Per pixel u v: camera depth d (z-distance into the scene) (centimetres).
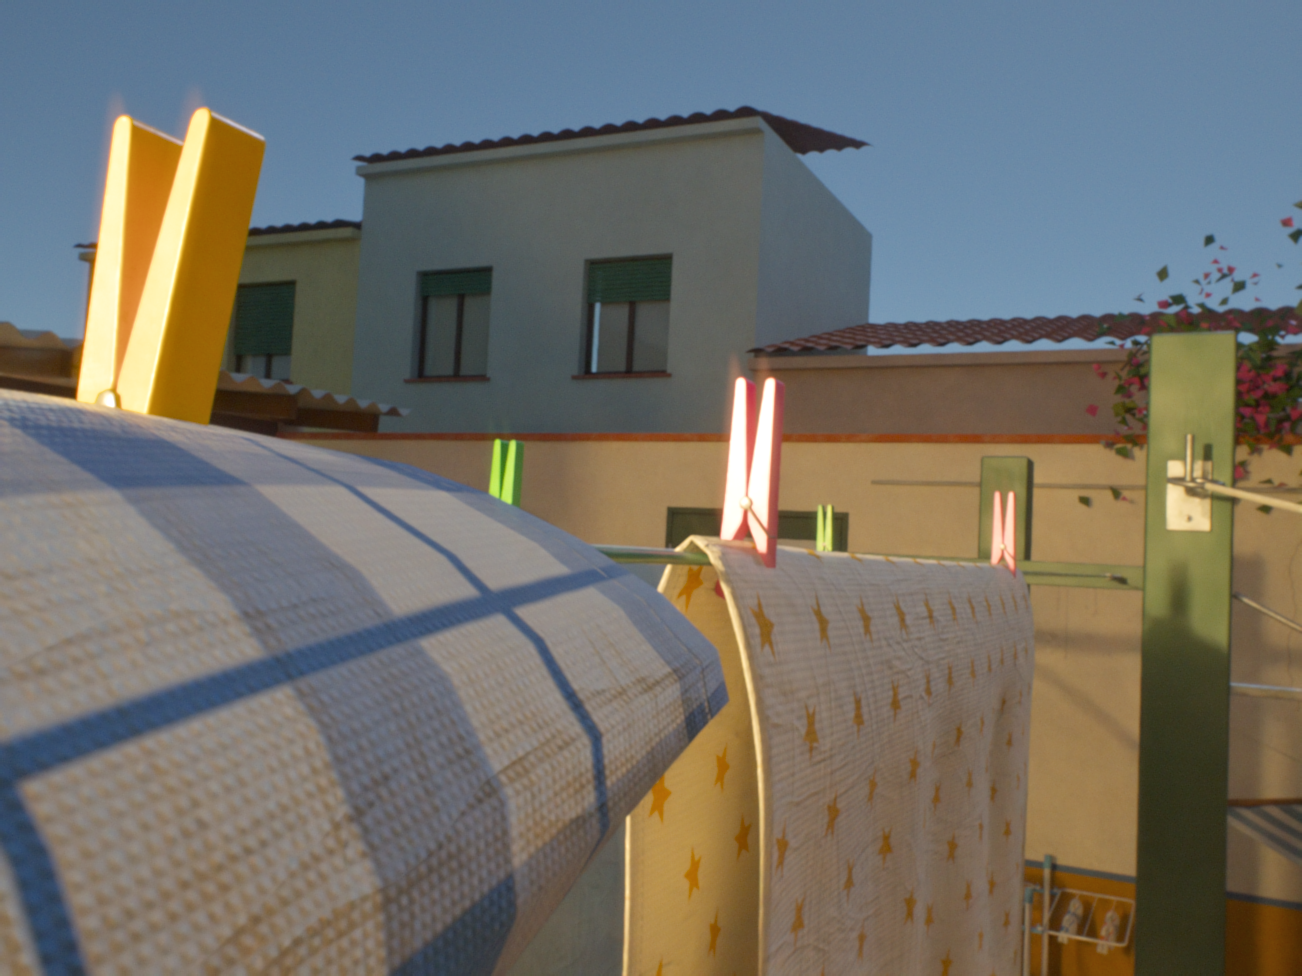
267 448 15.1
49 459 10.7
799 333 1212.9
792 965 36.6
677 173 1142.0
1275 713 451.7
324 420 670.8
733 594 33.7
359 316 1301.0
